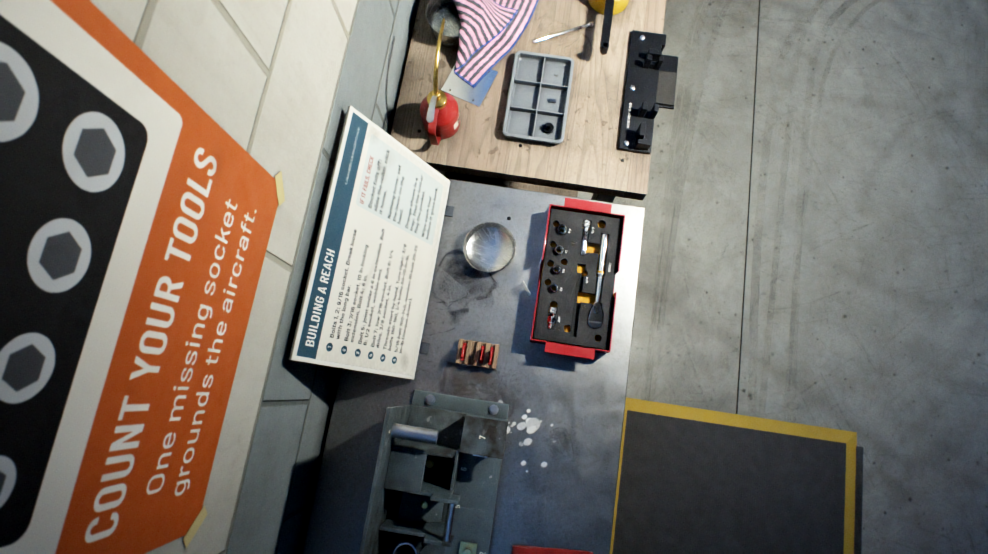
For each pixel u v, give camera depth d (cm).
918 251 210.3
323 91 83.0
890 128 221.3
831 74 226.3
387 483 88.8
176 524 60.0
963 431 195.9
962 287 207.4
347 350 92.2
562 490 105.5
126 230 45.8
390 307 101.6
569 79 122.0
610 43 126.5
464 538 99.2
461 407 107.9
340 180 89.4
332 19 82.2
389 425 85.4
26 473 39.2
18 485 38.6
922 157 218.7
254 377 74.3
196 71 52.0
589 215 113.9
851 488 191.0
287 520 95.1
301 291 86.3
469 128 121.6
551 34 126.9
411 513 96.3
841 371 200.1
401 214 103.5
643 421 194.8
